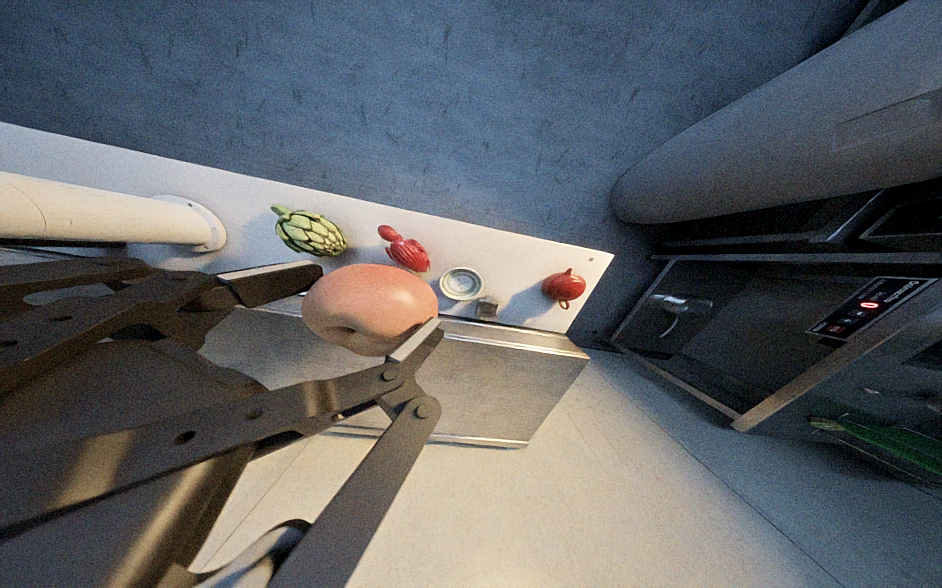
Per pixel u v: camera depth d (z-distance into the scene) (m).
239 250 0.368
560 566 0.327
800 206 0.980
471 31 0.802
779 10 0.799
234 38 0.793
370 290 0.087
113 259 0.062
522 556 0.330
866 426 0.629
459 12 0.778
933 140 0.360
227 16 0.767
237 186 0.323
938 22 0.321
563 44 0.825
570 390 0.842
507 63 0.845
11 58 0.801
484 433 0.471
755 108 0.522
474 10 0.777
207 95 0.865
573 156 1.001
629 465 0.539
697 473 0.556
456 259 0.387
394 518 0.345
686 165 0.682
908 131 0.367
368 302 0.085
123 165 0.306
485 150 0.980
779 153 0.495
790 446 0.757
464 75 0.858
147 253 0.366
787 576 0.371
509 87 0.879
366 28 0.790
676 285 1.138
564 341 0.439
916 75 0.338
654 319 1.241
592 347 1.441
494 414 0.439
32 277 0.052
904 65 0.345
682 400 0.942
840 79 0.401
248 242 0.362
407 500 0.373
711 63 0.862
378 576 0.283
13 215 0.194
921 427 0.666
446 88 0.875
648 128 0.958
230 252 0.370
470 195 1.067
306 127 0.922
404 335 0.099
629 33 0.816
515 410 0.435
